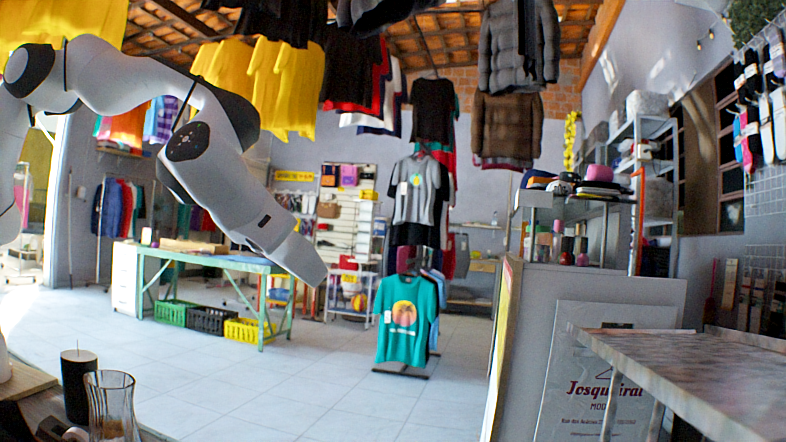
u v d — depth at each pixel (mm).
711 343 632
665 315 845
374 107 3577
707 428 224
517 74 2167
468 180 6882
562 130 6549
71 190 4785
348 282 4968
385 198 7190
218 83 2931
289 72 2775
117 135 3344
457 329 5336
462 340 4740
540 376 936
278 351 3680
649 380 362
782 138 1160
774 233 1347
